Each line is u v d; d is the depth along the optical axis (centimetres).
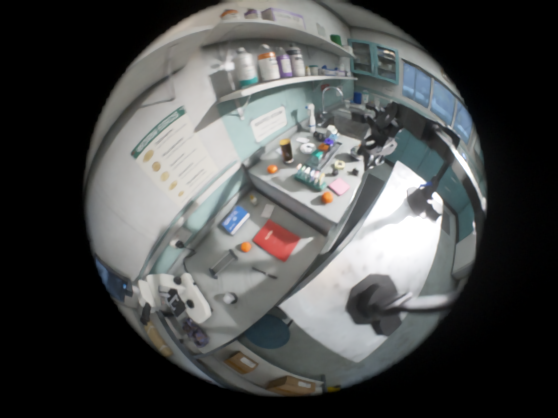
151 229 37.6
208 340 25.5
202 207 63.0
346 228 131.3
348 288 30.8
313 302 30.4
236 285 51.1
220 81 36.2
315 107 101.1
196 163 49.8
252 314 41.0
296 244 61.0
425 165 109.4
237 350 44.1
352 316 23.3
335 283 33.0
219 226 73.7
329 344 18.1
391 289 20.5
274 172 69.1
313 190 59.5
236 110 52.2
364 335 16.5
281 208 75.1
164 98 21.6
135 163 23.1
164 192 40.5
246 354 41.6
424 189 35.9
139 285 13.7
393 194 47.5
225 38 17.1
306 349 54.4
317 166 68.1
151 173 31.8
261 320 52.9
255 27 14.8
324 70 57.9
